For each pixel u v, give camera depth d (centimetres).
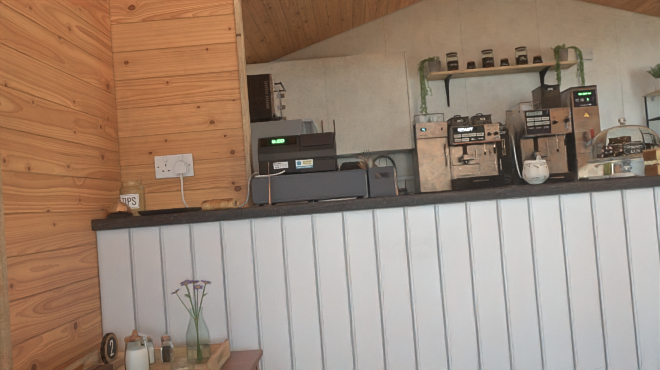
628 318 197.6
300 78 441.6
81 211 194.5
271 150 217.8
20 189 159.1
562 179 409.9
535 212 199.5
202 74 230.5
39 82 173.7
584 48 464.6
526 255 199.1
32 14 172.8
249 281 201.5
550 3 470.5
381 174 221.0
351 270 200.6
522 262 199.1
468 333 198.9
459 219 200.2
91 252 199.2
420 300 199.7
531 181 222.9
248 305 201.2
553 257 198.9
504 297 199.9
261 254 201.7
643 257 198.0
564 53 451.4
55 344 170.9
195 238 202.4
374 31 473.8
